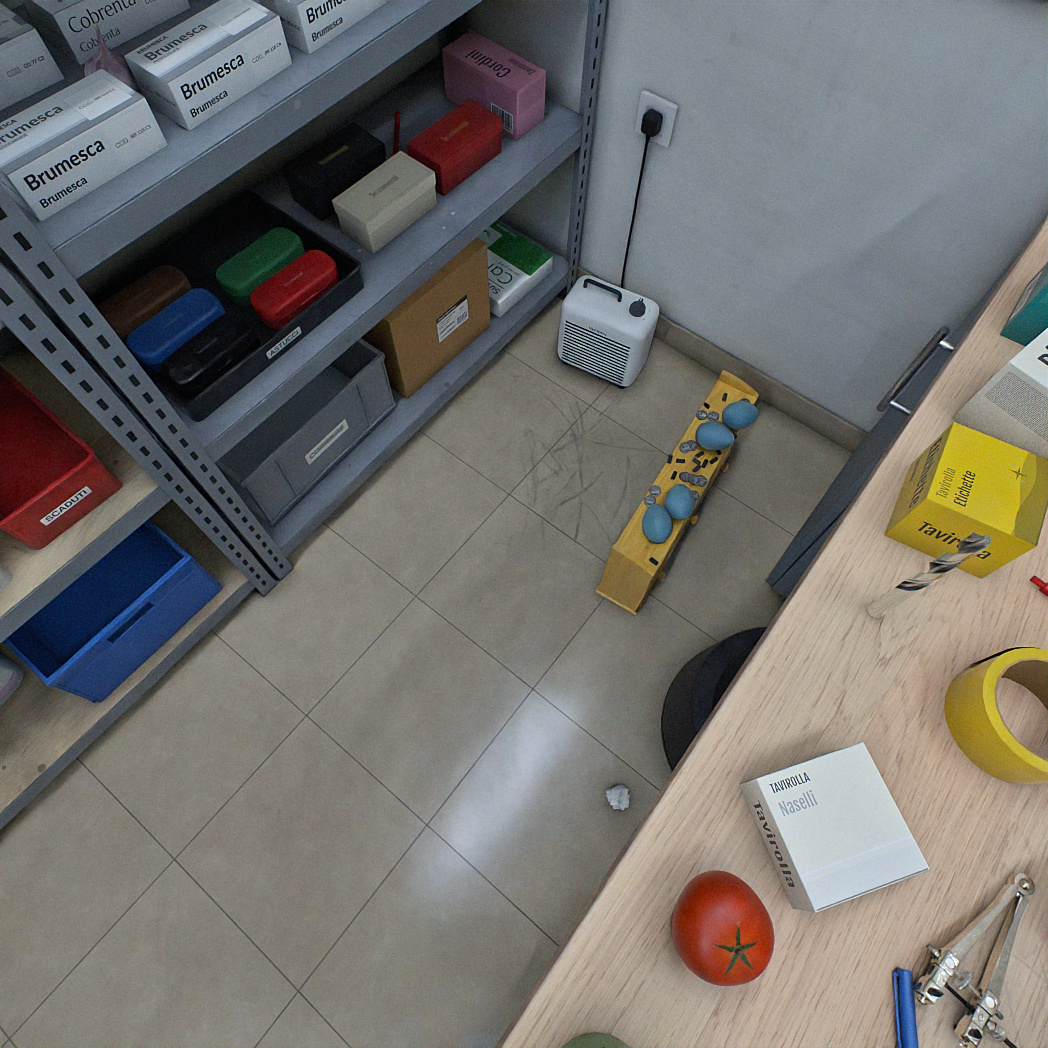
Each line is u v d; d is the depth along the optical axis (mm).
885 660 574
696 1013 467
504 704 1441
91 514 1064
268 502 1432
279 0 879
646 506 1402
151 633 1328
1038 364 603
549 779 1378
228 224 1314
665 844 511
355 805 1352
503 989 1227
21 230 722
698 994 472
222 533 1279
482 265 1559
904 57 1084
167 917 1268
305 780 1371
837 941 487
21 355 1192
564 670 1474
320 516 1531
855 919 493
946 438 590
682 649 1498
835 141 1233
